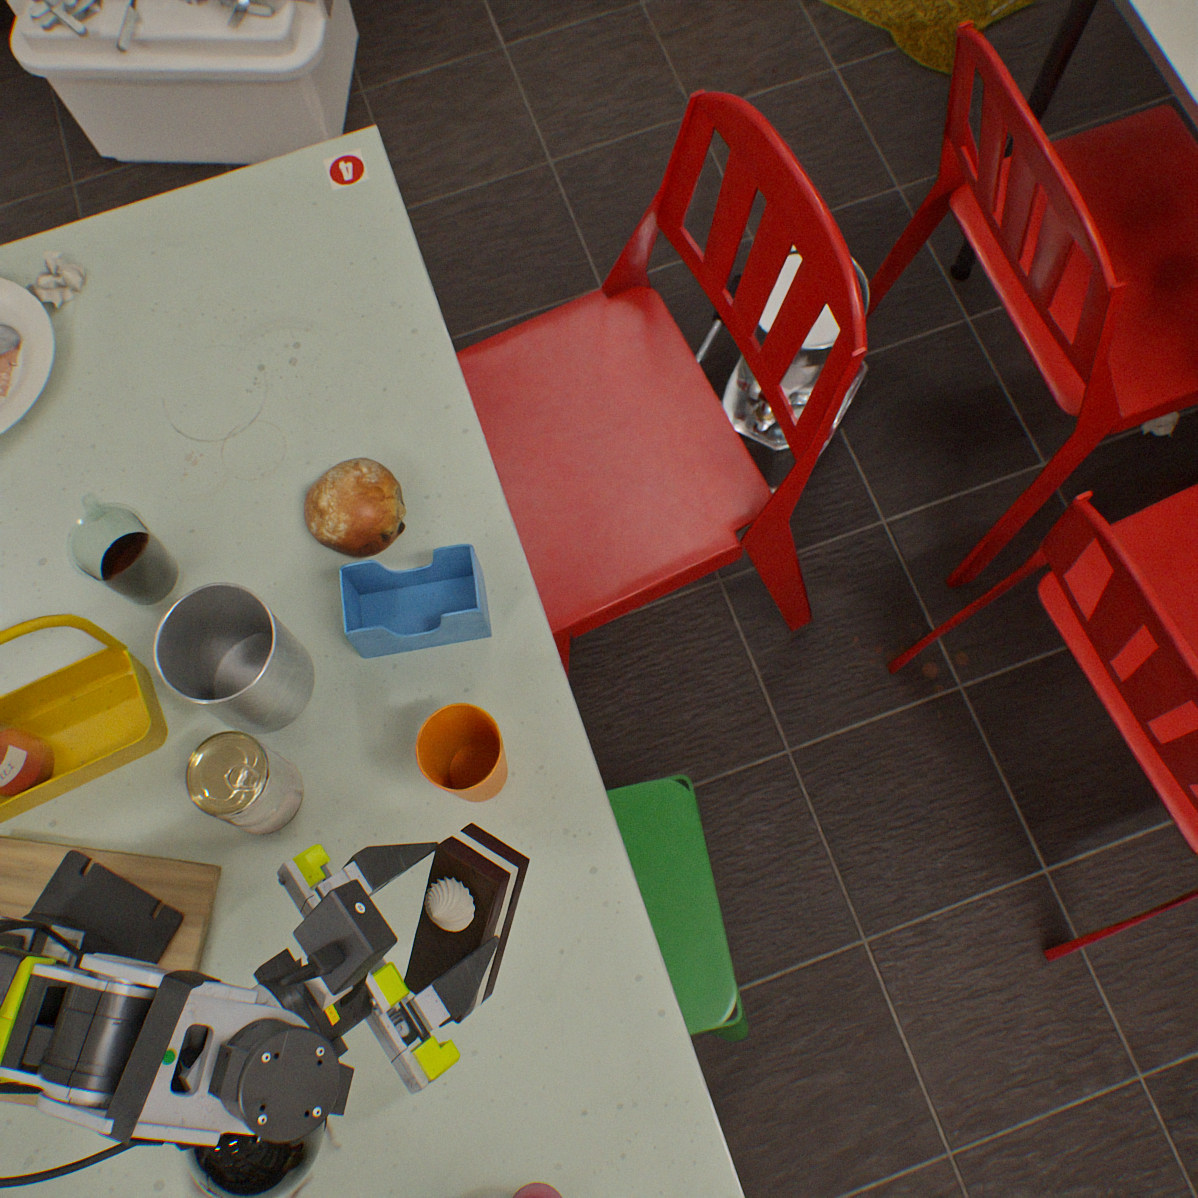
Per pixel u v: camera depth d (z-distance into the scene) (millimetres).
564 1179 998
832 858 1804
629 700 1903
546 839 1095
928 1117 1674
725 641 1928
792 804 1833
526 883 1083
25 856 1101
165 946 1061
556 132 2294
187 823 1118
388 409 1257
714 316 1975
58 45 2015
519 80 2342
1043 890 1770
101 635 1077
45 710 1159
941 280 2136
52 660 1181
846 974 1745
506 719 1136
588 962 1056
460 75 2353
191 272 1329
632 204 2227
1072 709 1860
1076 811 1807
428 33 2394
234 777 1022
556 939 1065
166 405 1273
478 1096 1024
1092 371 1393
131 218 1359
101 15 2007
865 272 2150
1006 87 1263
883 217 2188
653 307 1641
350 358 1281
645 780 1858
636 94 2315
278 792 1053
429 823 1106
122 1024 648
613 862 1085
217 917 1087
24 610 1201
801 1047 1714
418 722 1139
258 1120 617
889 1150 1663
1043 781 1825
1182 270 1621
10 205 2303
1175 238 1639
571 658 1932
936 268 2145
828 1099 1689
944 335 2097
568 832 1096
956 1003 1723
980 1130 1665
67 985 689
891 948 1754
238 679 1162
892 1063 1701
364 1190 1004
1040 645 1897
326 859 773
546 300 2166
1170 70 1362
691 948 1341
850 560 1964
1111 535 1101
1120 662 1439
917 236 1824
